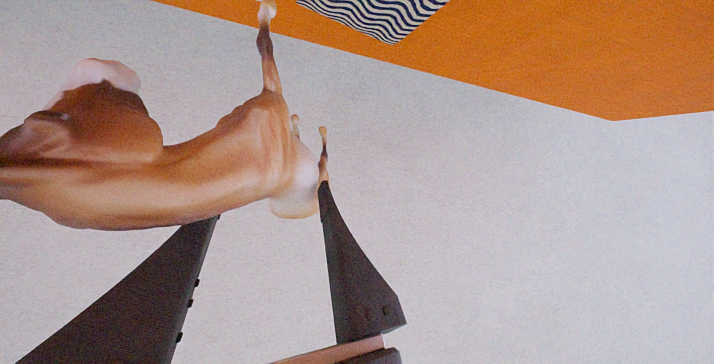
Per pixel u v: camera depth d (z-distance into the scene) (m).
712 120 0.892
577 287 0.742
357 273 0.102
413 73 0.605
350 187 0.569
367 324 0.086
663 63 0.270
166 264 0.074
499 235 0.671
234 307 0.512
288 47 0.533
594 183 0.755
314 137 0.548
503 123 0.671
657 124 0.821
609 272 0.774
